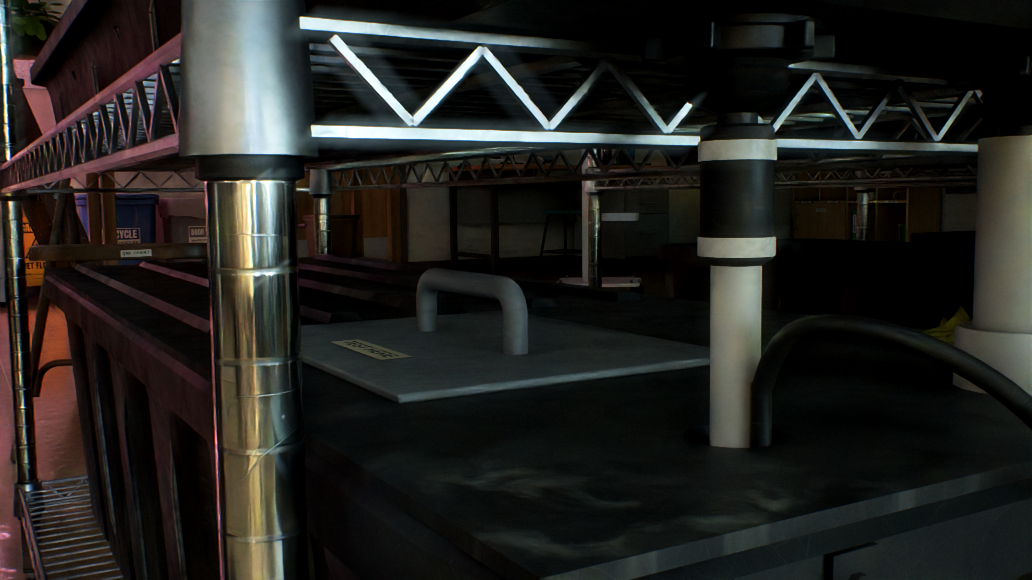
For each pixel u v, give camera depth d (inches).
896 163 24.00
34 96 220.40
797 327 11.45
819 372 16.84
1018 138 14.54
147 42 25.26
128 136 15.58
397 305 28.08
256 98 10.28
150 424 29.19
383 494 10.66
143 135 28.68
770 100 11.67
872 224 313.96
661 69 15.62
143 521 31.47
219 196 10.61
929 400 14.44
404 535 9.89
